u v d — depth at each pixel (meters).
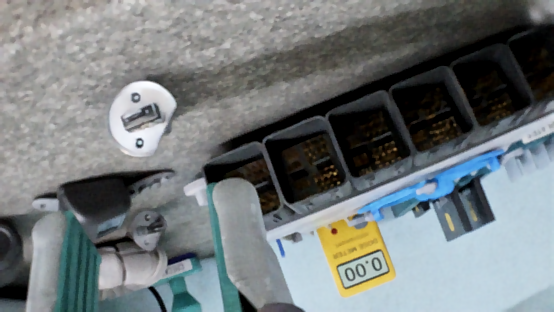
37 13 0.137
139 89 0.178
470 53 0.265
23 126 0.176
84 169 0.234
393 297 0.589
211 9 0.154
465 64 0.251
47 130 0.186
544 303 0.581
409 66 0.254
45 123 0.181
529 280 0.590
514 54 0.262
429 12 0.204
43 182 0.230
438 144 0.260
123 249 0.373
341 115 0.260
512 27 0.249
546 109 0.244
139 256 0.378
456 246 0.604
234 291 0.126
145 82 0.178
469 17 0.221
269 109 0.245
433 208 0.617
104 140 0.213
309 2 0.169
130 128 0.172
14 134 0.179
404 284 0.593
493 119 0.262
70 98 0.172
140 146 0.178
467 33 0.238
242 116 0.242
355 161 0.260
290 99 0.243
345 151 0.274
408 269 0.598
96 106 0.184
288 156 0.274
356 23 0.194
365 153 0.273
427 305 0.586
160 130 0.178
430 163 0.265
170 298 0.592
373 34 0.207
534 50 0.253
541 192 0.619
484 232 0.608
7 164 0.199
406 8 0.195
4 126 0.171
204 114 0.225
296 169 0.260
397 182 0.271
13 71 0.144
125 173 0.258
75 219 0.149
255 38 0.180
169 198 0.325
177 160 0.267
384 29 0.206
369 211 0.353
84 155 0.220
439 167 0.292
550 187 0.621
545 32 0.245
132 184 0.263
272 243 0.608
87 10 0.137
